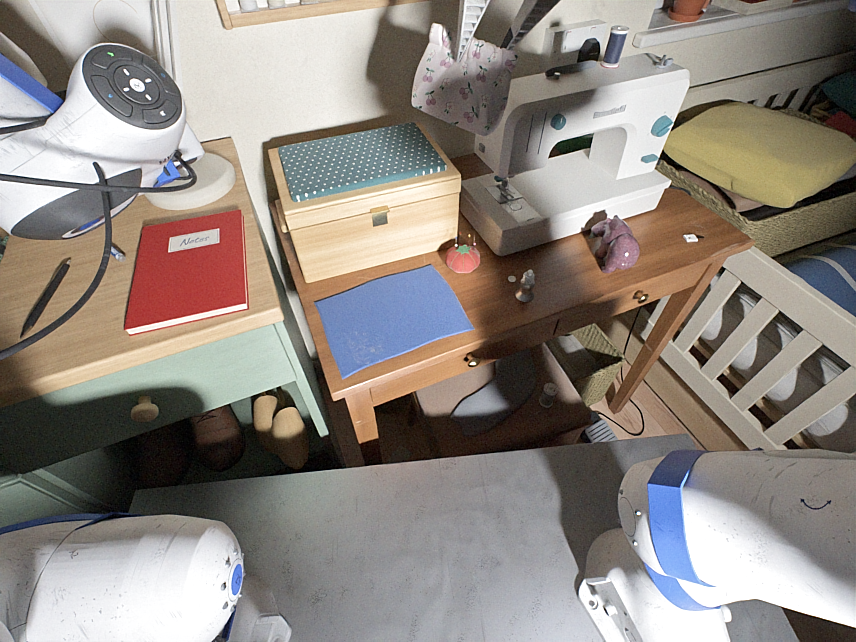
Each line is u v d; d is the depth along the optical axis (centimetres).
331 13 75.0
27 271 61.1
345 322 74.9
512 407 95.3
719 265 93.4
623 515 39.9
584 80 72.9
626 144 82.9
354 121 95.6
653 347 115.8
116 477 82.2
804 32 131.2
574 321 85.8
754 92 133.3
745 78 128.6
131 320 53.1
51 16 65.6
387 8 82.7
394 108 97.1
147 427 63.7
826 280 101.6
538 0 49.1
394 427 142.0
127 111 33.5
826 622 106.5
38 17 65.2
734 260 96.8
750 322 98.4
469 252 80.1
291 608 63.3
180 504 73.1
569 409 95.6
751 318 97.8
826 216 109.5
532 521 70.6
